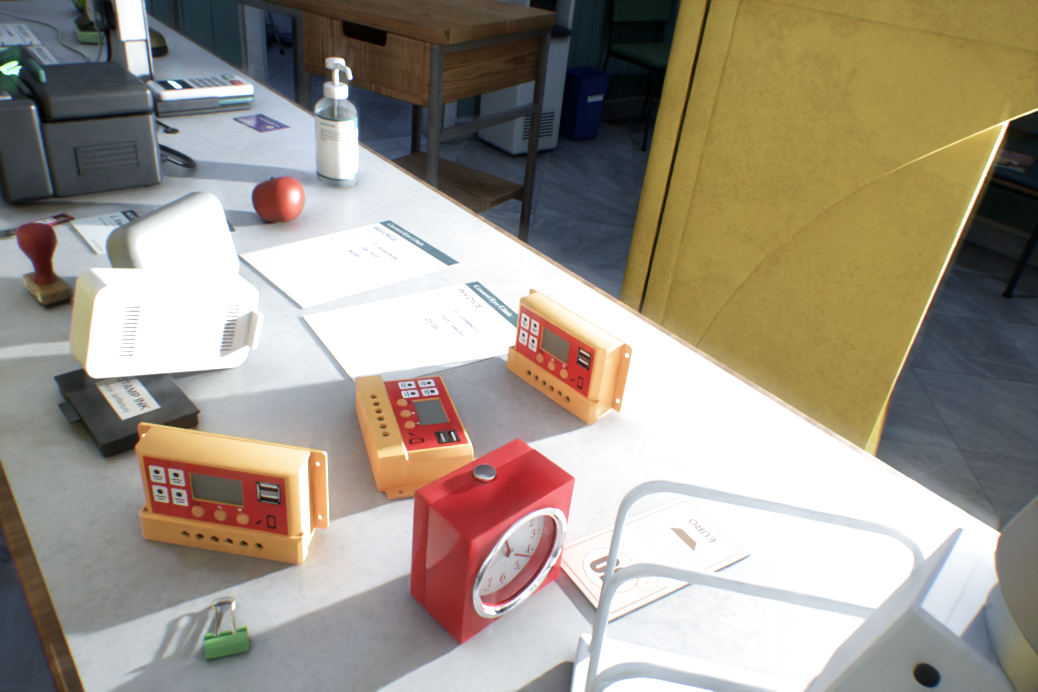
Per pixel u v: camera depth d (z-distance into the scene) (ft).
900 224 4.699
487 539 1.560
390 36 6.440
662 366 2.692
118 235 2.434
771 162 4.867
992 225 12.221
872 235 4.802
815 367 5.319
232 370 2.440
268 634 1.655
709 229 5.238
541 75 7.589
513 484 1.668
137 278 2.172
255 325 2.403
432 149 6.648
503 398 2.448
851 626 1.818
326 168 3.727
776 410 2.532
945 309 10.352
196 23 10.887
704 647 1.731
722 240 5.224
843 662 0.782
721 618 1.803
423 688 1.583
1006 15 3.962
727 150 4.971
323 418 2.282
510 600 1.741
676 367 2.695
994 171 10.542
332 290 2.916
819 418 5.453
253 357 2.510
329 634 1.669
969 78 4.188
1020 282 11.328
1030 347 9.676
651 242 5.428
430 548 1.642
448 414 2.184
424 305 2.886
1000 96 4.152
